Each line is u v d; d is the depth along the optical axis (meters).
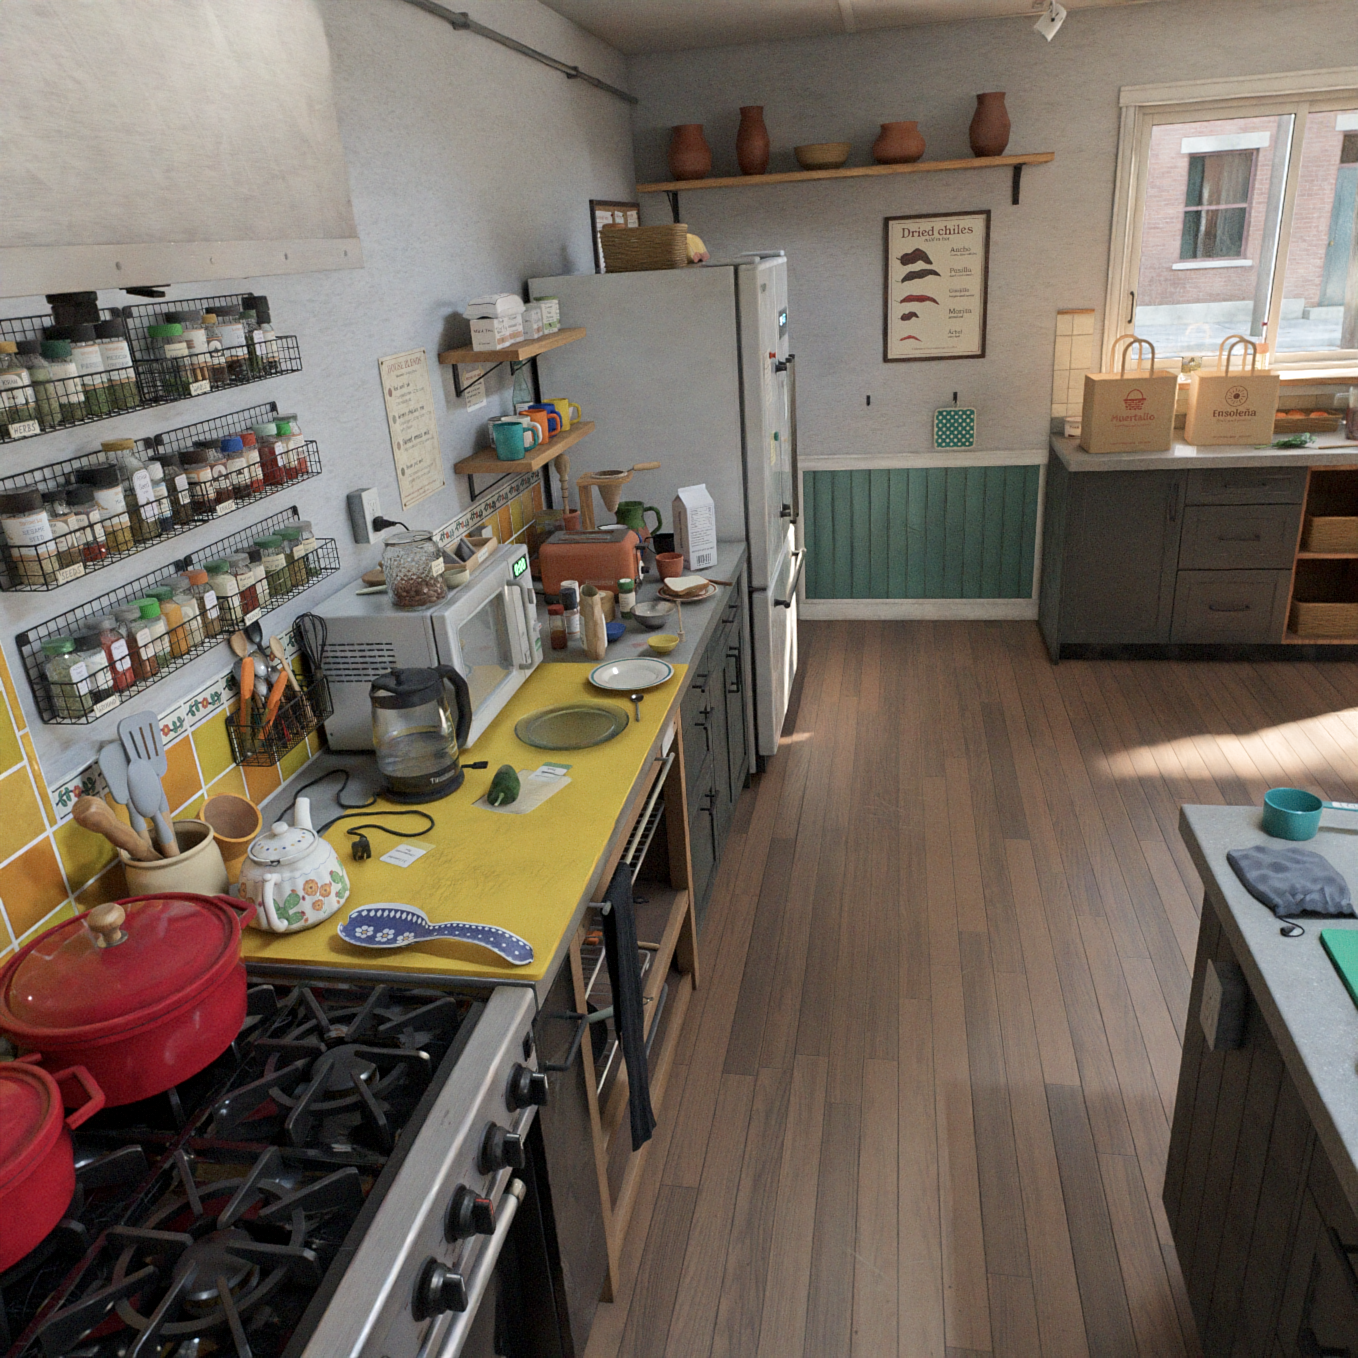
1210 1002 1.634
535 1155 1.640
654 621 2.803
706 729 2.793
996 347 4.934
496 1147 1.337
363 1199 1.210
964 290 4.865
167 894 1.499
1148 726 4.191
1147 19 4.362
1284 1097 1.437
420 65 2.718
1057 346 4.879
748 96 4.724
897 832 3.580
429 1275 1.166
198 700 1.860
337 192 1.109
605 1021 2.264
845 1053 2.639
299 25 1.036
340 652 2.136
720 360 3.420
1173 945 2.944
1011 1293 2.024
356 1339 1.025
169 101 0.853
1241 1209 1.607
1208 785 3.738
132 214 0.813
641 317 3.413
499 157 3.260
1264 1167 1.513
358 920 1.631
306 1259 1.096
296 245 1.032
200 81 0.890
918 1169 2.302
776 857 3.485
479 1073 1.345
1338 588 4.915
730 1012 2.805
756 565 3.657
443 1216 1.231
